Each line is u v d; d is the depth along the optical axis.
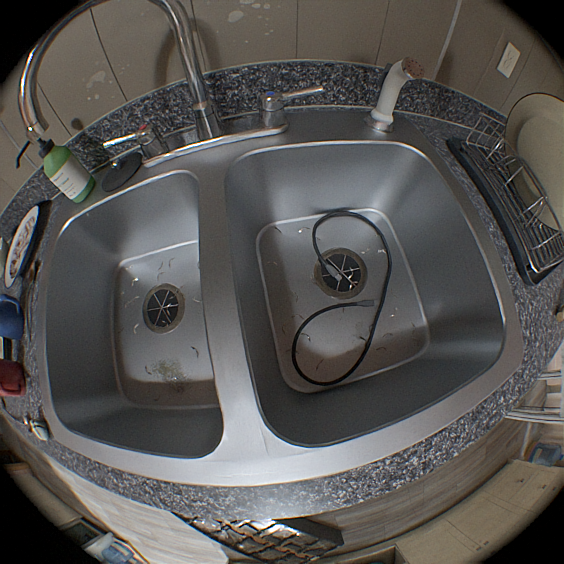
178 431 0.213
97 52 0.084
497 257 0.223
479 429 0.147
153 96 0.221
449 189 0.264
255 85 0.266
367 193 0.416
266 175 0.325
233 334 0.192
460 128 0.357
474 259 0.245
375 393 0.256
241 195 0.321
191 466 0.142
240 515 0.122
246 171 0.299
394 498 0.690
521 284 0.213
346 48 0.214
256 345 0.229
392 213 0.436
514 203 0.267
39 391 0.139
